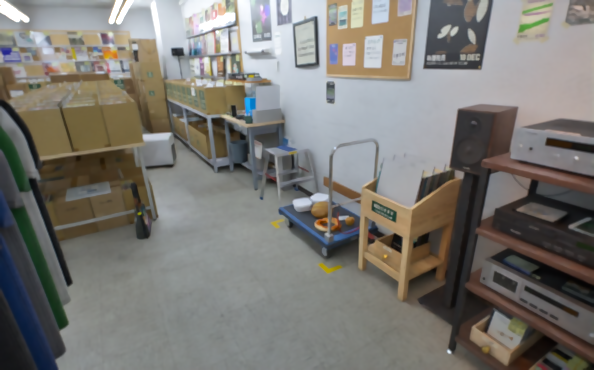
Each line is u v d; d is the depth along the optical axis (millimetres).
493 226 1292
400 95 2119
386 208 1863
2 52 7341
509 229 1239
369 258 2126
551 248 1127
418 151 2091
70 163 3718
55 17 7647
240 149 4058
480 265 1883
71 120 2433
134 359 1609
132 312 1916
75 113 2432
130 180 3159
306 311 1879
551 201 1313
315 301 1954
